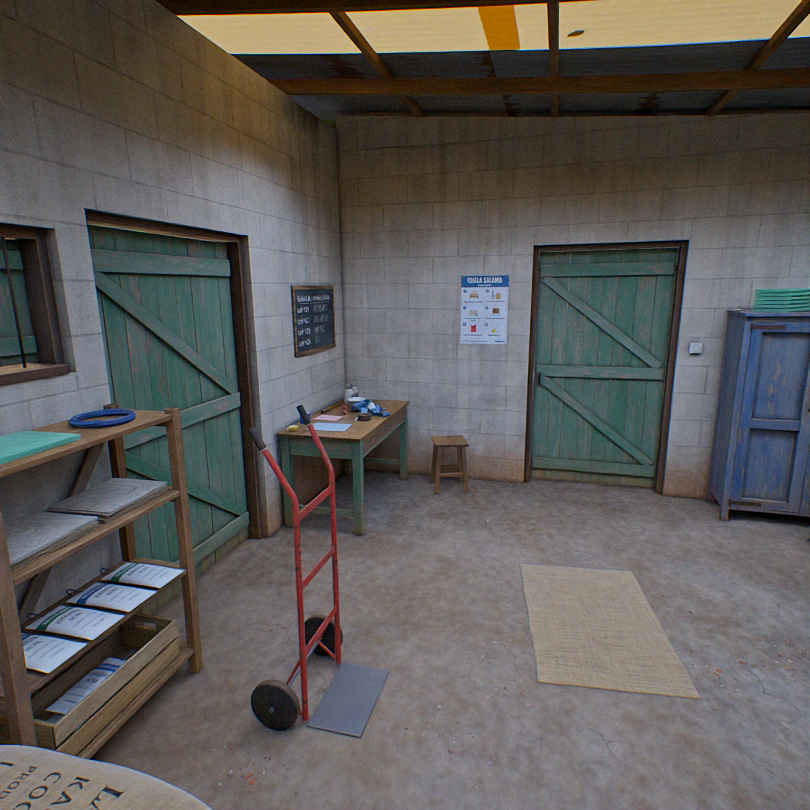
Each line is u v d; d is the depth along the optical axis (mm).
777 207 4162
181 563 2534
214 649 2819
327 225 4791
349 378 5353
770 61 3317
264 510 4011
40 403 2220
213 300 3489
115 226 2675
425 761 2155
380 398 5311
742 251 4275
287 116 4032
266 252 3824
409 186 4823
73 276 2339
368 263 5063
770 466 4176
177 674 2647
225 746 2236
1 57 2034
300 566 2186
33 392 2190
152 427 2984
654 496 4784
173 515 3221
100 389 2498
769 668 2679
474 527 4183
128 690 2247
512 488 4979
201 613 3126
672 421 4659
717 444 4496
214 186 3232
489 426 5084
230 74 3346
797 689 2548
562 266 4734
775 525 4222
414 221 4874
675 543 3925
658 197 4345
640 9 2799
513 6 2860
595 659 2719
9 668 1740
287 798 2014
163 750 2228
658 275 4578
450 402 5134
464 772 2108
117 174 2543
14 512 2143
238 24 3337
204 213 3153
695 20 2877
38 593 2217
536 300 4830
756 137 4108
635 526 4196
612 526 4195
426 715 2377
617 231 4468
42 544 1864
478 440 5140
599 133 4360
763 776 2111
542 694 2495
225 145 3321
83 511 2140
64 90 2275
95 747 2087
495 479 5176
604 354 4816
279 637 2903
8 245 2212
